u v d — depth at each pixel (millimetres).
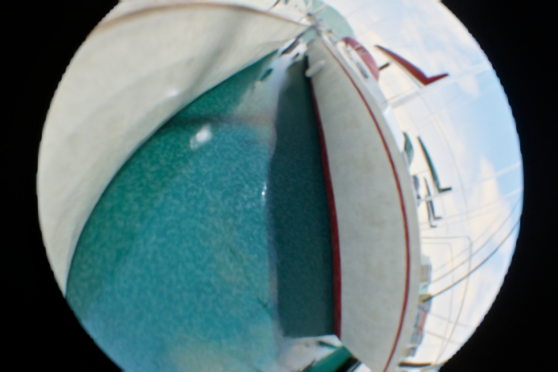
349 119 1849
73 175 171
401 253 1089
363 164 1612
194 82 732
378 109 1447
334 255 1940
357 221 1653
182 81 595
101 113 213
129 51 148
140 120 515
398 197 1216
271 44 1116
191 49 407
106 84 157
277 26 737
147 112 524
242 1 442
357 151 1703
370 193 1518
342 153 1939
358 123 1712
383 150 1386
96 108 174
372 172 1506
